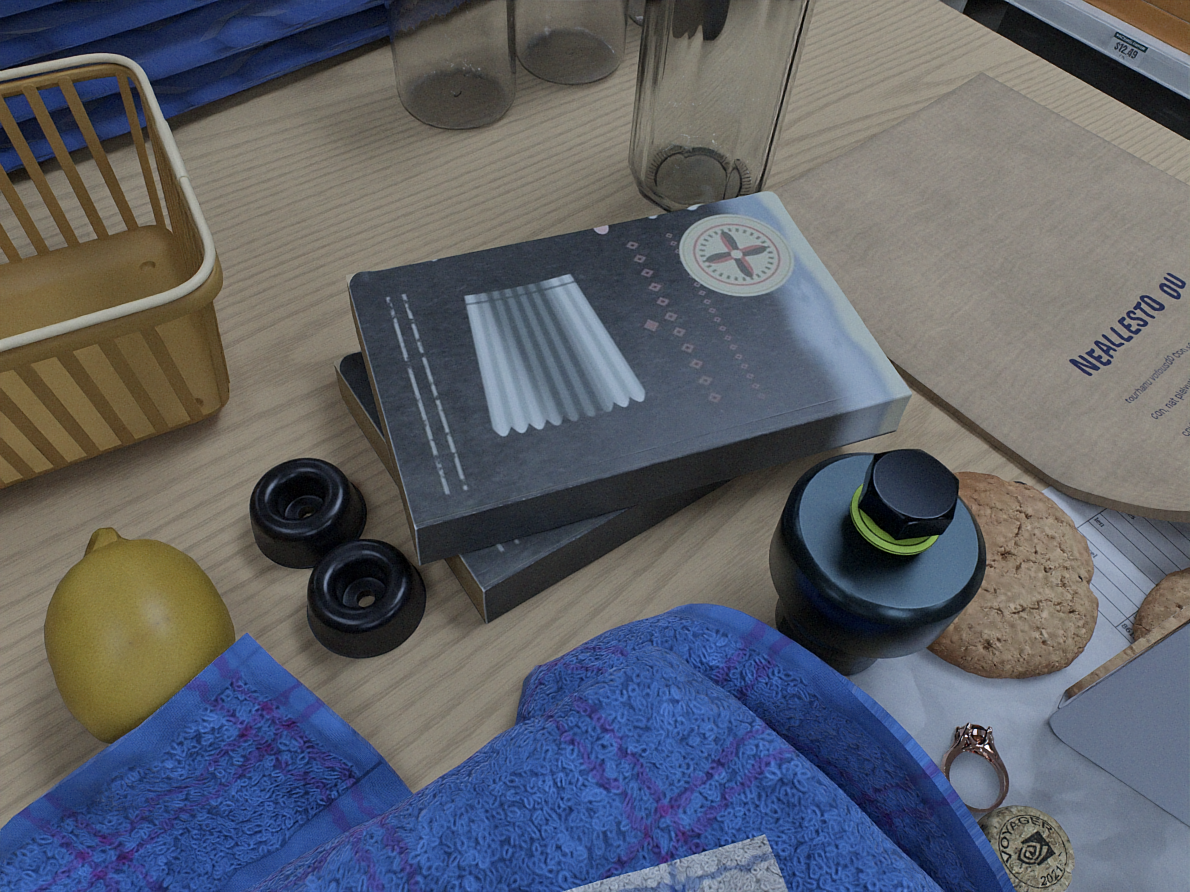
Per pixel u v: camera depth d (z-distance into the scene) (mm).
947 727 277
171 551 258
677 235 344
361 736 252
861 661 269
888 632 232
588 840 203
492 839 204
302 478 302
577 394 296
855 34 516
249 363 349
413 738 267
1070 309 384
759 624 247
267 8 436
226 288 373
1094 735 263
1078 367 364
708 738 216
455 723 270
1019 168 442
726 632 248
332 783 247
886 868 203
